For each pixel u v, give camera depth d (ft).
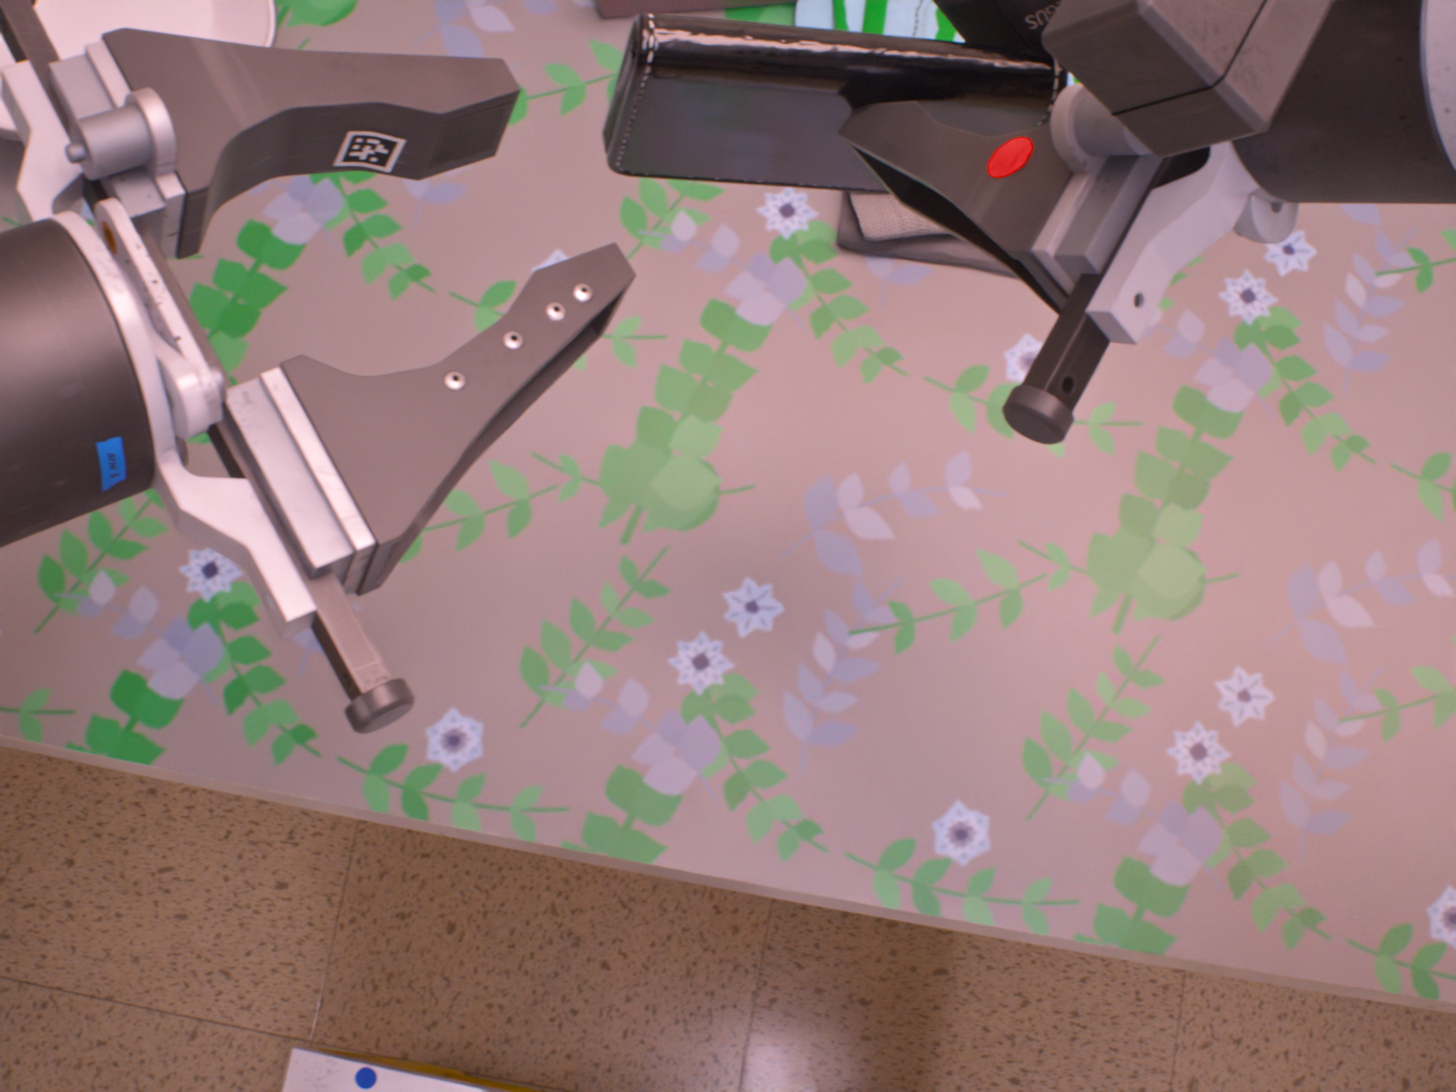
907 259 2.168
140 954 4.353
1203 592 2.065
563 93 2.216
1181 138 0.952
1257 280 2.174
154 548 2.045
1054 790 1.999
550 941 4.394
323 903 4.402
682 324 2.137
